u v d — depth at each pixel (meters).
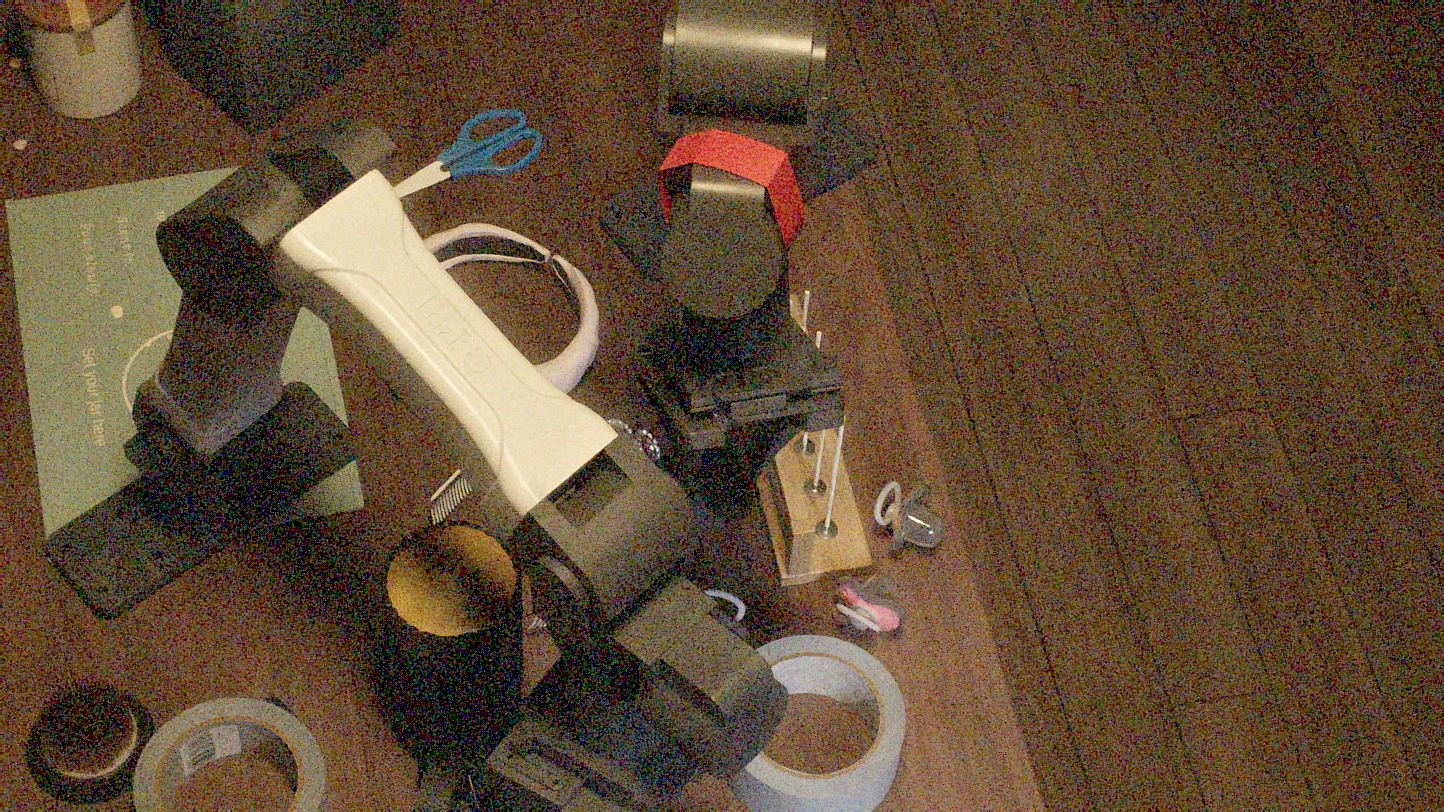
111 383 1.793
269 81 1.897
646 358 1.438
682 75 1.318
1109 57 3.256
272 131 1.929
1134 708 2.738
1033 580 2.822
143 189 1.890
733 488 1.464
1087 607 2.805
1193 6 3.311
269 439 1.758
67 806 1.616
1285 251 3.092
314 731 1.652
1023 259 3.070
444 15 2.001
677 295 1.296
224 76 1.898
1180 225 3.109
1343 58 3.271
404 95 1.954
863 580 1.731
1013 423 2.937
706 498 1.452
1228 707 2.743
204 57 1.905
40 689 1.661
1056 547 2.847
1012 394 2.960
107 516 1.719
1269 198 3.138
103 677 1.668
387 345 1.322
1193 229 3.106
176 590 1.706
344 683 1.672
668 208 1.331
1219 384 2.979
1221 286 3.059
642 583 1.318
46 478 1.746
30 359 1.800
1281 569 2.842
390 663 1.583
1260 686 2.759
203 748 1.619
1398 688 2.764
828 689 1.674
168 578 1.702
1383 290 3.065
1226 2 3.317
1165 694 2.749
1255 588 2.827
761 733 1.362
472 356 1.318
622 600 1.311
